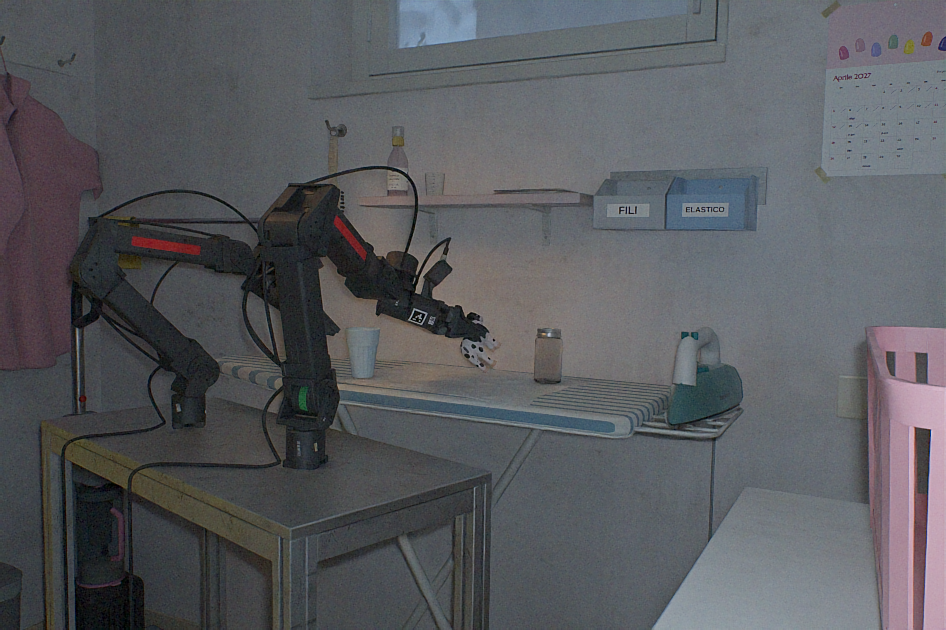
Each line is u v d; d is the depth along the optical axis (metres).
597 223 1.526
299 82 2.016
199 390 1.492
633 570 1.688
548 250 1.732
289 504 1.067
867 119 1.431
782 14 1.486
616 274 1.665
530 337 1.764
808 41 1.468
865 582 0.639
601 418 1.270
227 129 2.137
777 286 1.520
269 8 2.045
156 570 2.375
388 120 1.900
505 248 1.779
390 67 2.082
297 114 2.025
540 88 1.717
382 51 2.091
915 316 1.416
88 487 2.138
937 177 1.387
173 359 1.472
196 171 2.199
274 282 1.583
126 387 2.386
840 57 1.444
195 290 2.229
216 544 1.802
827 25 1.452
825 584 0.634
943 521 0.436
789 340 1.516
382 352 1.950
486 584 1.248
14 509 2.216
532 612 1.804
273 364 1.762
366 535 1.066
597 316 1.689
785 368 1.522
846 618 0.576
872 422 0.727
